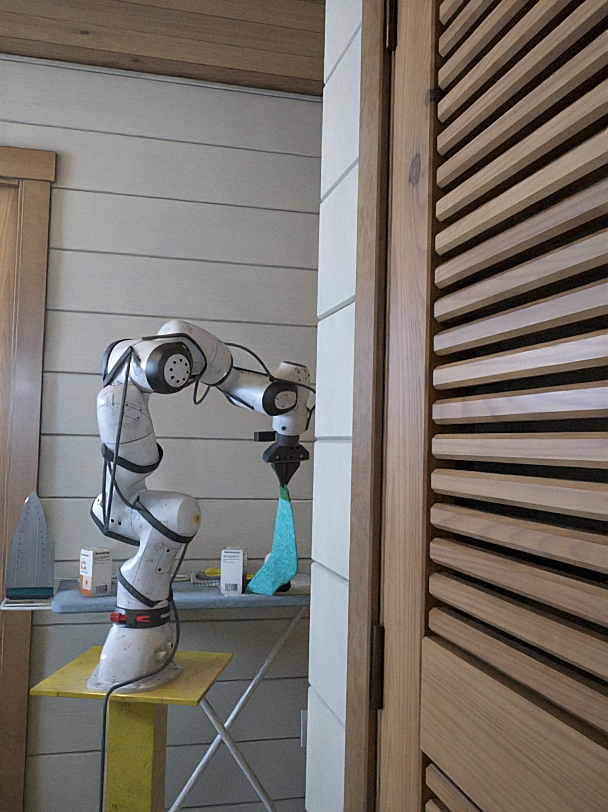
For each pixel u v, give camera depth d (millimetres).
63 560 2316
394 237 883
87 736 2307
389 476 870
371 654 882
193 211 2453
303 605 2076
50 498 2314
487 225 683
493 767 617
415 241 821
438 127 795
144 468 1613
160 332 1699
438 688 723
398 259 868
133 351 1610
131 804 1626
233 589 2070
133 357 1606
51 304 2337
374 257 910
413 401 809
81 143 2379
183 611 2391
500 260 661
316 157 2563
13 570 2033
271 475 2476
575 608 529
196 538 2409
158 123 2439
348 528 1021
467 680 666
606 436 506
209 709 2145
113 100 2408
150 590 1650
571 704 529
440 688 718
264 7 2058
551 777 538
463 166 733
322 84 2489
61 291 2346
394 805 818
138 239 2408
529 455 595
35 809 2264
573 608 531
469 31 745
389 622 852
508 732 596
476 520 676
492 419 661
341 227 1104
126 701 1520
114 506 1661
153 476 2388
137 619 1624
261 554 2456
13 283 2353
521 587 599
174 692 1545
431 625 759
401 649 815
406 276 842
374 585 887
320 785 1103
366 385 921
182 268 2437
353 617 935
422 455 781
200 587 2162
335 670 1054
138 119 2424
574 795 511
